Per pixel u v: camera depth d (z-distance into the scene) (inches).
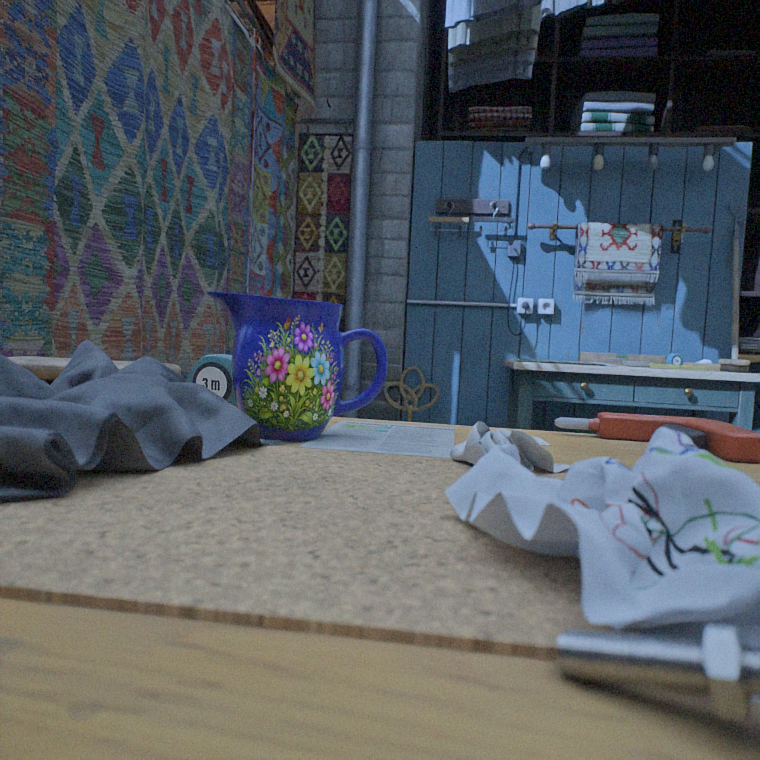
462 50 104.43
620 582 7.41
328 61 117.86
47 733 5.05
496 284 116.34
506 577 8.58
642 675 5.78
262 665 6.26
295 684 5.95
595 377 94.71
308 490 13.01
